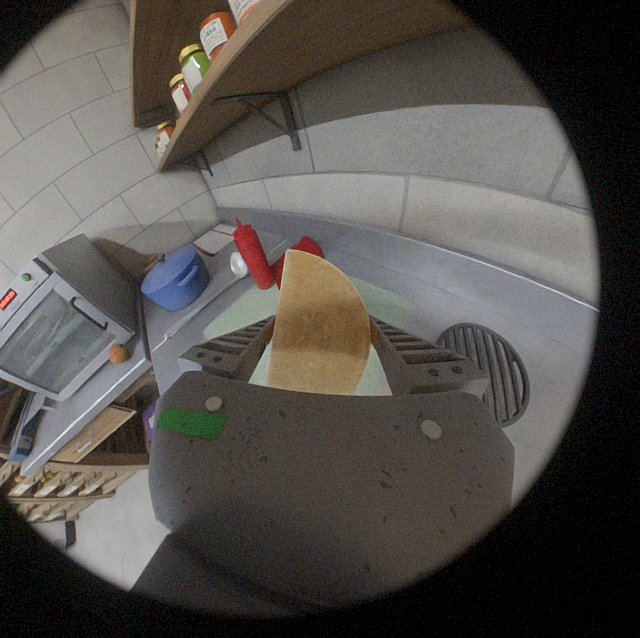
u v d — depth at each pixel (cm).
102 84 32.6
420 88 11.5
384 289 32.5
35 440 23.8
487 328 16.4
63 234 48.5
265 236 68.0
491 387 12.1
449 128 12.4
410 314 26.6
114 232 64.9
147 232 76.2
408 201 24.9
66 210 46.2
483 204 14.4
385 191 27.4
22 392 42.4
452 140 13.1
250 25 6.9
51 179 37.2
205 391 5.1
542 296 9.7
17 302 20.4
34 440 23.8
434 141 15.2
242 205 74.8
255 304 42.5
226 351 9.2
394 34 7.1
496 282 16.2
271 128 35.4
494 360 14.0
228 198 79.9
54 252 28.5
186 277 44.5
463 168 14.2
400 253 31.1
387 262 35.4
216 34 10.6
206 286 56.2
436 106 11.7
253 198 64.7
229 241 74.1
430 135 15.0
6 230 29.8
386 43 9.0
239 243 34.9
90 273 42.5
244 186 63.2
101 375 40.7
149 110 43.3
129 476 62.9
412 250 28.3
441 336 20.0
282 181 47.3
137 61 19.0
